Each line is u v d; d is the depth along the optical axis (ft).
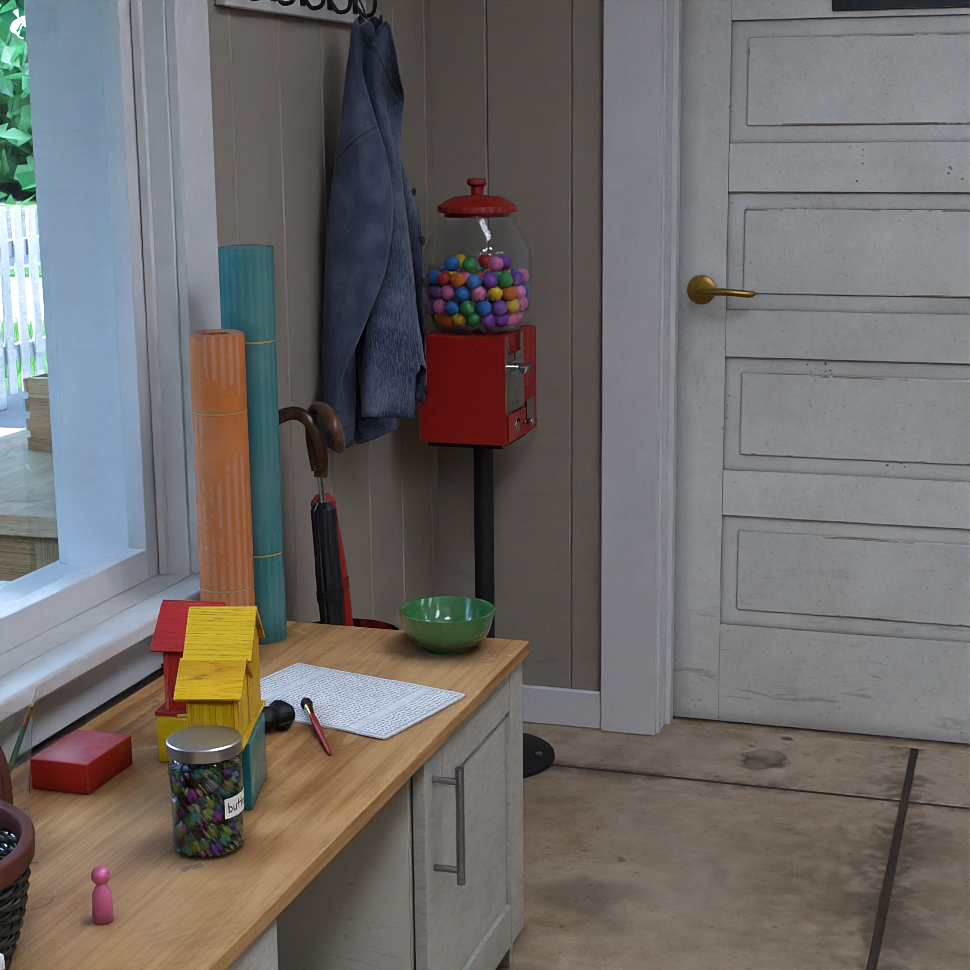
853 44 11.704
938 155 11.675
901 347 12.006
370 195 10.201
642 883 10.253
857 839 10.853
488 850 8.588
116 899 5.935
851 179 11.879
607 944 9.494
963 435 12.008
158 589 8.806
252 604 8.540
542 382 12.493
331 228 10.341
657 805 11.426
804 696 12.727
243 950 5.692
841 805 11.396
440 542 12.991
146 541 8.965
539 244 12.292
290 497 10.299
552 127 12.092
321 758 7.243
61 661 7.628
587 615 12.752
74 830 6.523
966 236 11.735
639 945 9.479
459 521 12.910
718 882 10.257
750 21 11.894
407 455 12.223
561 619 12.821
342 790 6.891
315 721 7.560
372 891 7.648
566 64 11.973
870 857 10.586
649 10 11.663
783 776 11.912
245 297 8.472
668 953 9.384
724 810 11.332
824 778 11.868
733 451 12.542
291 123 10.026
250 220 9.571
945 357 11.930
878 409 12.149
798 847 10.742
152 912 5.833
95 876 5.712
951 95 11.581
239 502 8.374
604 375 12.274
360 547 11.442
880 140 11.793
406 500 12.253
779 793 11.610
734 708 12.910
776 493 12.483
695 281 12.325
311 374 10.503
